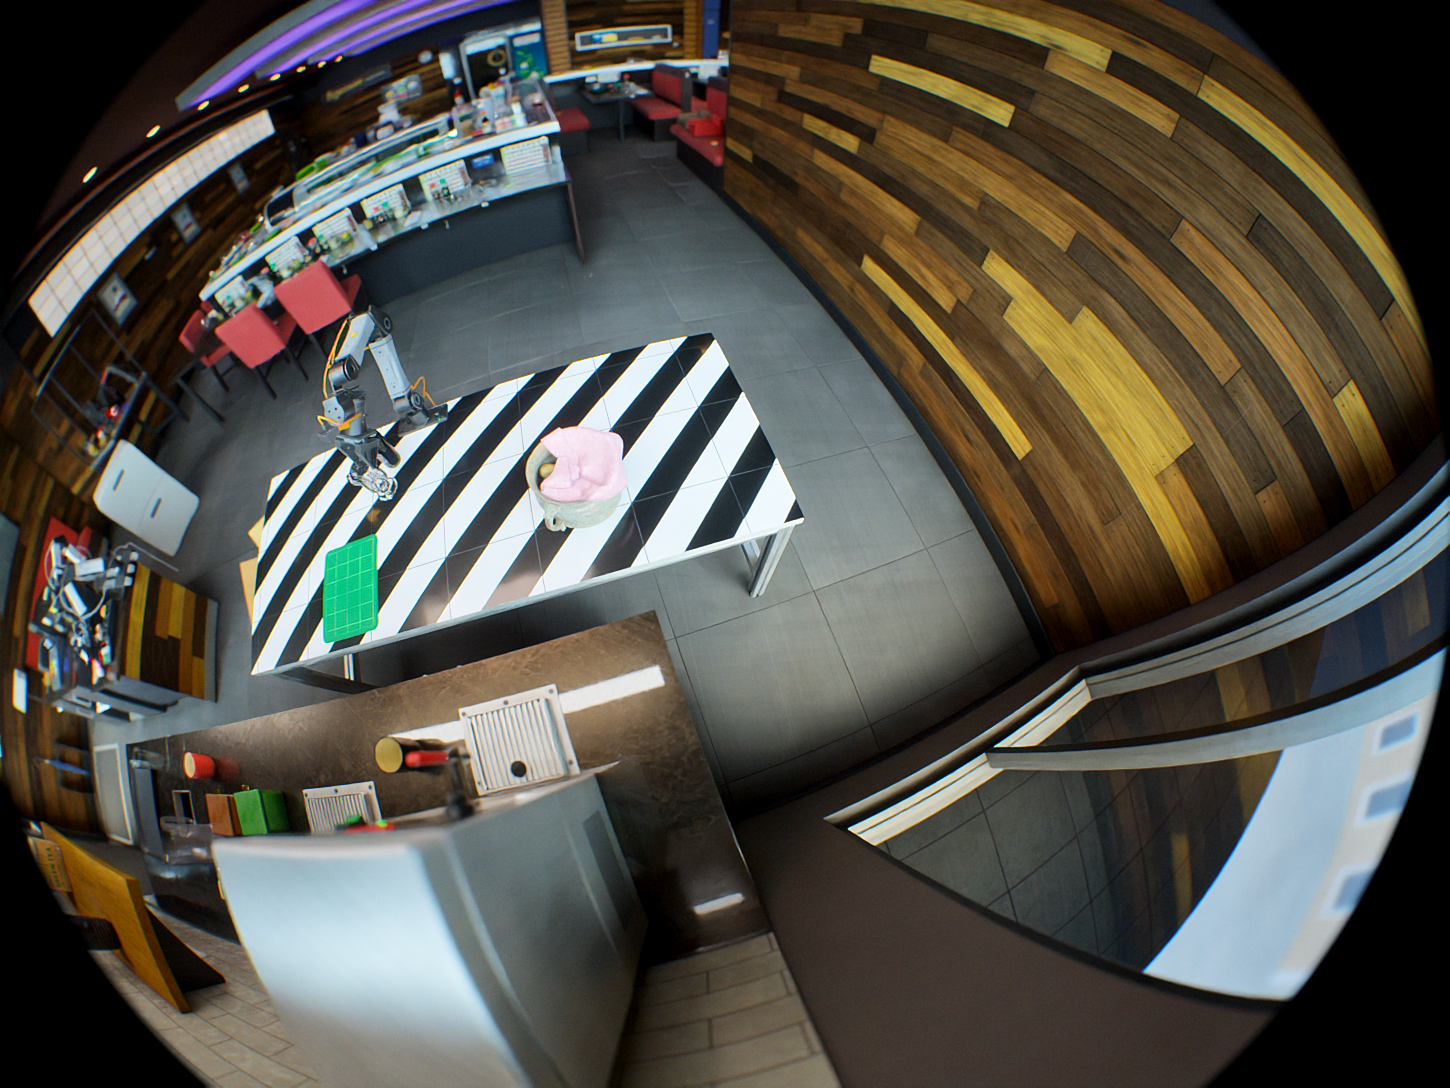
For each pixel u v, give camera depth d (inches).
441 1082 3.93
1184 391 29.73
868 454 82.67
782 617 68.80
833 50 50.55
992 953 10.33
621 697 29.96
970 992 8.68
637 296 102.58
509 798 19.55
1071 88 21.21
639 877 24.51
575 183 141.43
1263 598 19.32
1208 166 12.29
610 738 28.70
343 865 6.91
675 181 139.80
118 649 29.32
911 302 72.66
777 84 71.94
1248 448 22.87
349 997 4.84
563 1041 7.26
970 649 66.55
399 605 38.98
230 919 15.01
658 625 32.27
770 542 50.43
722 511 44.23
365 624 37.77
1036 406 54.38
